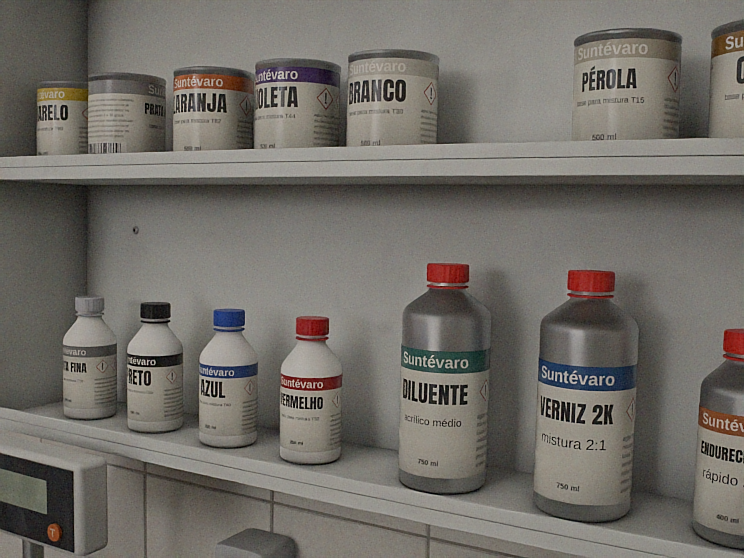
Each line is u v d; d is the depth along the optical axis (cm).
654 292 74.8
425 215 85.6
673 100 65.2
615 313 68.0
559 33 77.9
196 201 100.4
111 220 107.6
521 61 79.8
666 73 64.4
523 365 81.2
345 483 74.7
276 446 88.9
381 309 88.7
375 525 91.4
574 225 78.1
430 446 73.9
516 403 81.8
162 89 92.9
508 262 81.5
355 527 92.4
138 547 109.1
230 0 96.5
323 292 92.2
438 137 84.5
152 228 104.1
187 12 99.7
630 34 63.9
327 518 94.2
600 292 68.7
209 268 99.9
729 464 62.3
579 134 67.1
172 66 101.3
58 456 83.1
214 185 98.9
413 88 74.9
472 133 82.6
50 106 95.8
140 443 86.9
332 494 75.4
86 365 97.2
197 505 103.7
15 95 99.3
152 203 103.9
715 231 72.0
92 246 109.5
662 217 74.2
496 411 82.9
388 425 89.0
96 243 109.1
